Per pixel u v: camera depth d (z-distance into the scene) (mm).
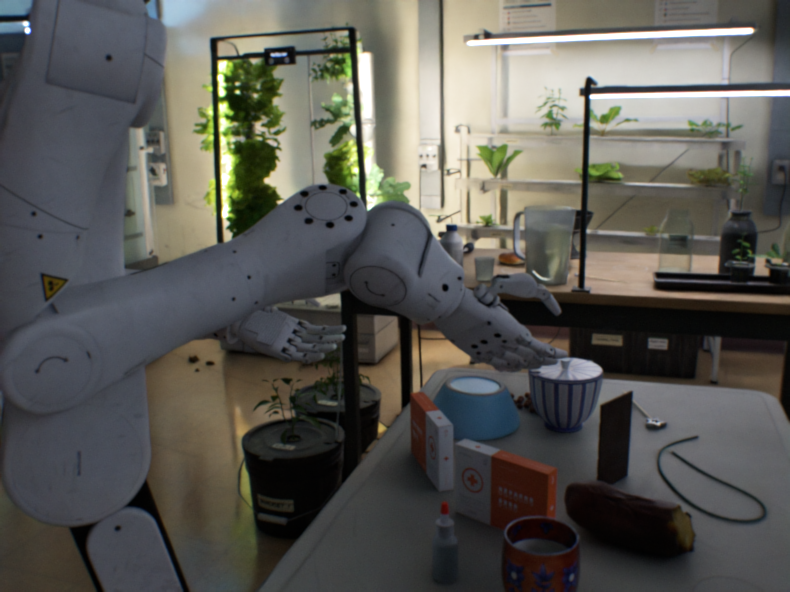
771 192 3666
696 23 3645
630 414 965
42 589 1976
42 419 770
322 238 738
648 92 1882
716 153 3750
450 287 787
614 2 3746
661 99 3777
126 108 591
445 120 4158
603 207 3989
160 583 901
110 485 816
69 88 572
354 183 3685
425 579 771
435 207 4241
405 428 1164
